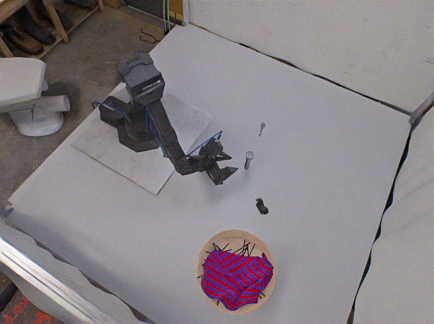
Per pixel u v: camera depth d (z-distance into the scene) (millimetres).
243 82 1379
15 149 2003
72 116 2135
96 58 2399
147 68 818
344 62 1287
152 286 971
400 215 974
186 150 1188
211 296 942
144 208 1092
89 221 1066
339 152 1216
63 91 2238
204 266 973
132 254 1016
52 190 1117
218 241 1034
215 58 1446
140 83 805
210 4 1408
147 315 932
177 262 1007
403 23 1053
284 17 1271
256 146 1222
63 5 2600
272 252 1028
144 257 1012
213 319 930
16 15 2310
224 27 1463
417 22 1032
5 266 402
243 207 1100
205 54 1457
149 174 1137
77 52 2426
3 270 374
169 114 1268
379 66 1219
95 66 2359
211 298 935
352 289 978
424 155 1026
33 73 1751
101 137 1209
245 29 1421
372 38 1147
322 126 1273
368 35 1146
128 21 2609
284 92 1356
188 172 964
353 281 989
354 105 1329
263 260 978
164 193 1120
